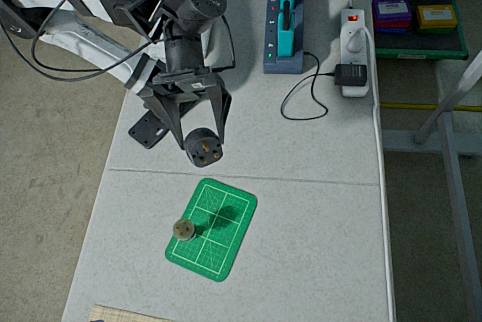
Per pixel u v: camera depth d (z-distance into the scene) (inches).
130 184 30.36
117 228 28.76
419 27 62.73
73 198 61.01
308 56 35.16
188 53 20.34
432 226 55.51
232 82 34.33
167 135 32.21
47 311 53.42
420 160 60.34
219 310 25.71
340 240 27.34
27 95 71.11
